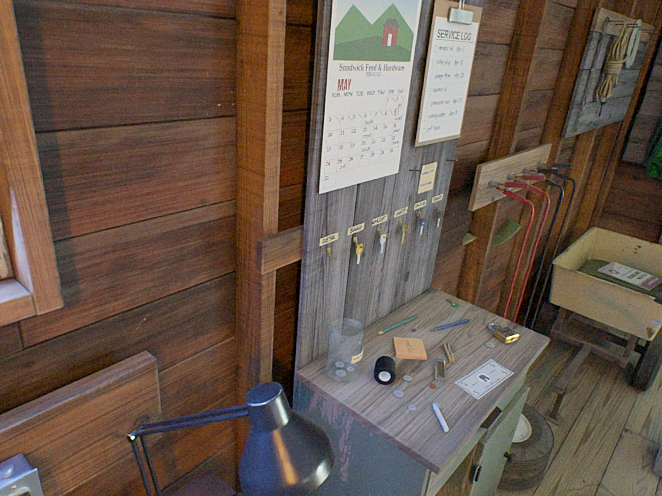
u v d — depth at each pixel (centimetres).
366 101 98.1
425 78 110.1
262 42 81.3
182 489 99.9
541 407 244.8
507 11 160.6
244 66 85.7
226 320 107.5
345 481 113.1
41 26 62.8
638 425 238.8
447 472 106.8
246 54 84.5
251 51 83.5
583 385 263.8
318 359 117.1
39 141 67.0
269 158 88.9
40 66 64.2
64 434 75.4
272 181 91.5
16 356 74.6
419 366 118.0
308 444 63.9
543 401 249.1
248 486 62.9
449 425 100.8
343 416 107.3
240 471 65.1
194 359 103.8
